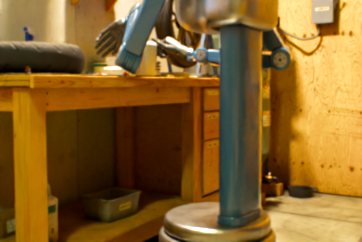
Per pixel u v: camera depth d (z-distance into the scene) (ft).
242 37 6.924
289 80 13.969
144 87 8.205
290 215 11.406
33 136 6.100
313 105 13.637
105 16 10.215
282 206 12.249
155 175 10.412
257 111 7.359
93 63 9.945
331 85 13.340
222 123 7.031
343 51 13.120
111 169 10.533
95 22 9.959
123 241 7.846
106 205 8.046
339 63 13.193
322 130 13.540
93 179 10.052
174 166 10.138
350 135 13.142
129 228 7.836
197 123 9.608
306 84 13.710
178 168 10.087
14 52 6.397
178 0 7.242
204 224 7.138
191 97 9.485
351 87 13.059
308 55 13.635
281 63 8.262
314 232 10.092
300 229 10.304
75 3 9.300
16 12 8.273
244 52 6.971
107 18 10.271
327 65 13.368
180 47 8.773
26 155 6.077
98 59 10.070
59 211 8.881
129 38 7.169
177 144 10.068
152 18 7.061
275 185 13.360
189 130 9.551
